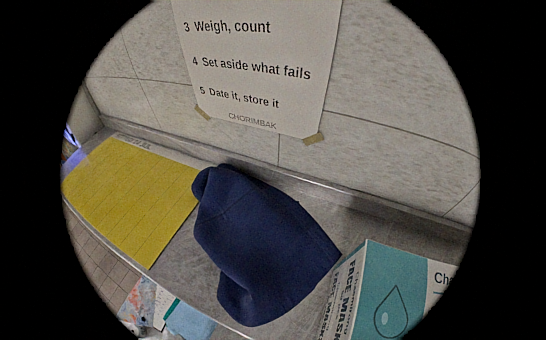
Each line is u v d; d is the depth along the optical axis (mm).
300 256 274
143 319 738
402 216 290
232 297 234
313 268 263
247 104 270
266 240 278
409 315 126
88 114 463
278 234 283
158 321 743
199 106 312
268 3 165
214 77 257
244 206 310
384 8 131
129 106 406
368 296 140
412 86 170
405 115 193
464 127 168
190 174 382
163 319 752
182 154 422
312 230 302
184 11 198
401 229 301
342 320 150
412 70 159
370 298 139
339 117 230
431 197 255
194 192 323
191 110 332
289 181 346
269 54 205
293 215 314
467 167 196
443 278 142
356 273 165
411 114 190
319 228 304
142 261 265
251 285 218
